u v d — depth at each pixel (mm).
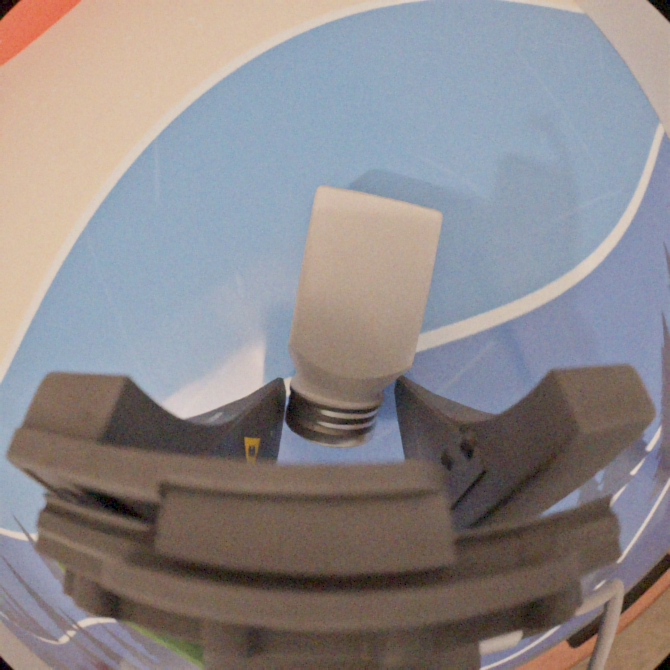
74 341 164
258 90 149
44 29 122
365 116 153
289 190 158
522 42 145
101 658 214
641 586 691
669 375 180
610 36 133
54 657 228
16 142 142
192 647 161
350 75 150
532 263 166
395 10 142
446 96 152
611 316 172
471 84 151
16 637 227
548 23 141
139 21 134
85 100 142
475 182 160
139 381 168
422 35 145
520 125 155
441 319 169
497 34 144
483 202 161
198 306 164
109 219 156
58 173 149
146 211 156
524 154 157
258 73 148
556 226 163
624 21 104
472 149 157
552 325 171
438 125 155
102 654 212
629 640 1185
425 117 154
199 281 162
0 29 105
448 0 140
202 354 167
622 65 144
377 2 141
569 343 173
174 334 165
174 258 160
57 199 152
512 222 163
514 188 160
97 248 158
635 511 198
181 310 164
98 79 141
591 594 51
